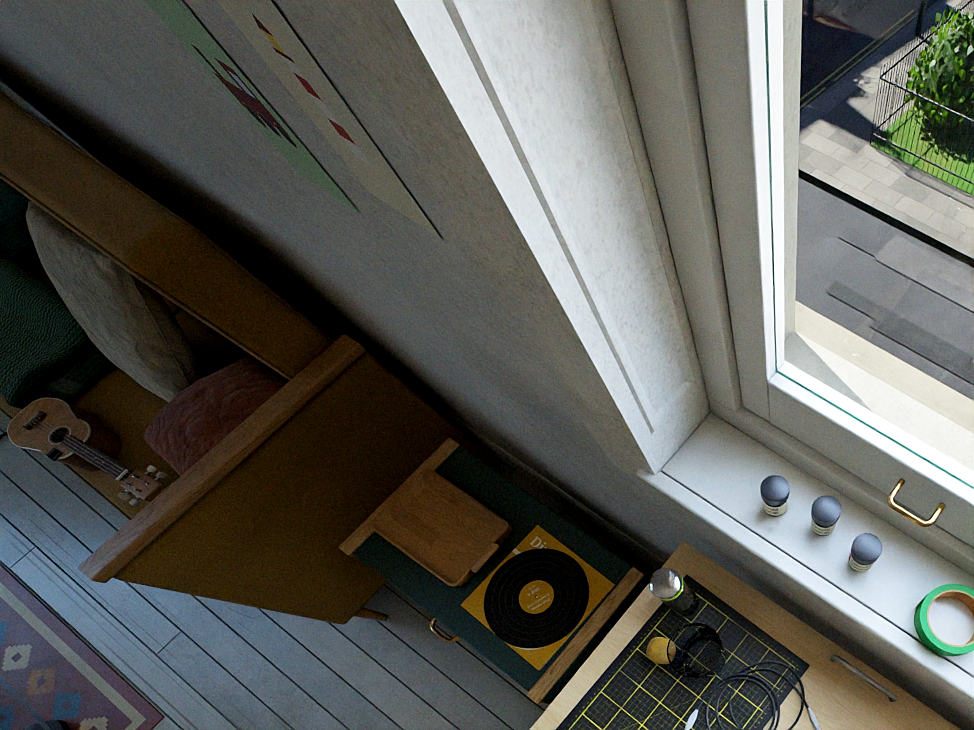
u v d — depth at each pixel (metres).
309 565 1.187
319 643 1.474
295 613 1.228
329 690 1.438
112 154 1.149
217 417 1.020
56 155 0.792
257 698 1.432
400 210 0.381
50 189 0.773
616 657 0.696
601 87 0.269
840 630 0.712
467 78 0.219
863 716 0.679
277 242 0.819
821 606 0.656
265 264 1.152
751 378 0.488
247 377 1.073
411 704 1.428
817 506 0.500
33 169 0.784
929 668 0.507
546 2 0.228
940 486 0.448
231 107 0.417
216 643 1.473
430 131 0.240
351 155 0.350
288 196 0.543
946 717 0.782
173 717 1.416
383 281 0.607
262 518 1.044
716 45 0.245
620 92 0.280
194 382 1.105
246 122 0.426
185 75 0.419
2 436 1.650
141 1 0.348
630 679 0.688
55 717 1.411
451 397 1.145
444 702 1.430
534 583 1.077
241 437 0.947
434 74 0.210
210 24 0.314
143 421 1.161
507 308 0.365
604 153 0.293
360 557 1.099
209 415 1.019
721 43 0.242
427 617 1.496
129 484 1.056
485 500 1.136
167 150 0.729
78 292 0.967
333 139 0.346
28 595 1.505
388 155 0.318
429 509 1.121
